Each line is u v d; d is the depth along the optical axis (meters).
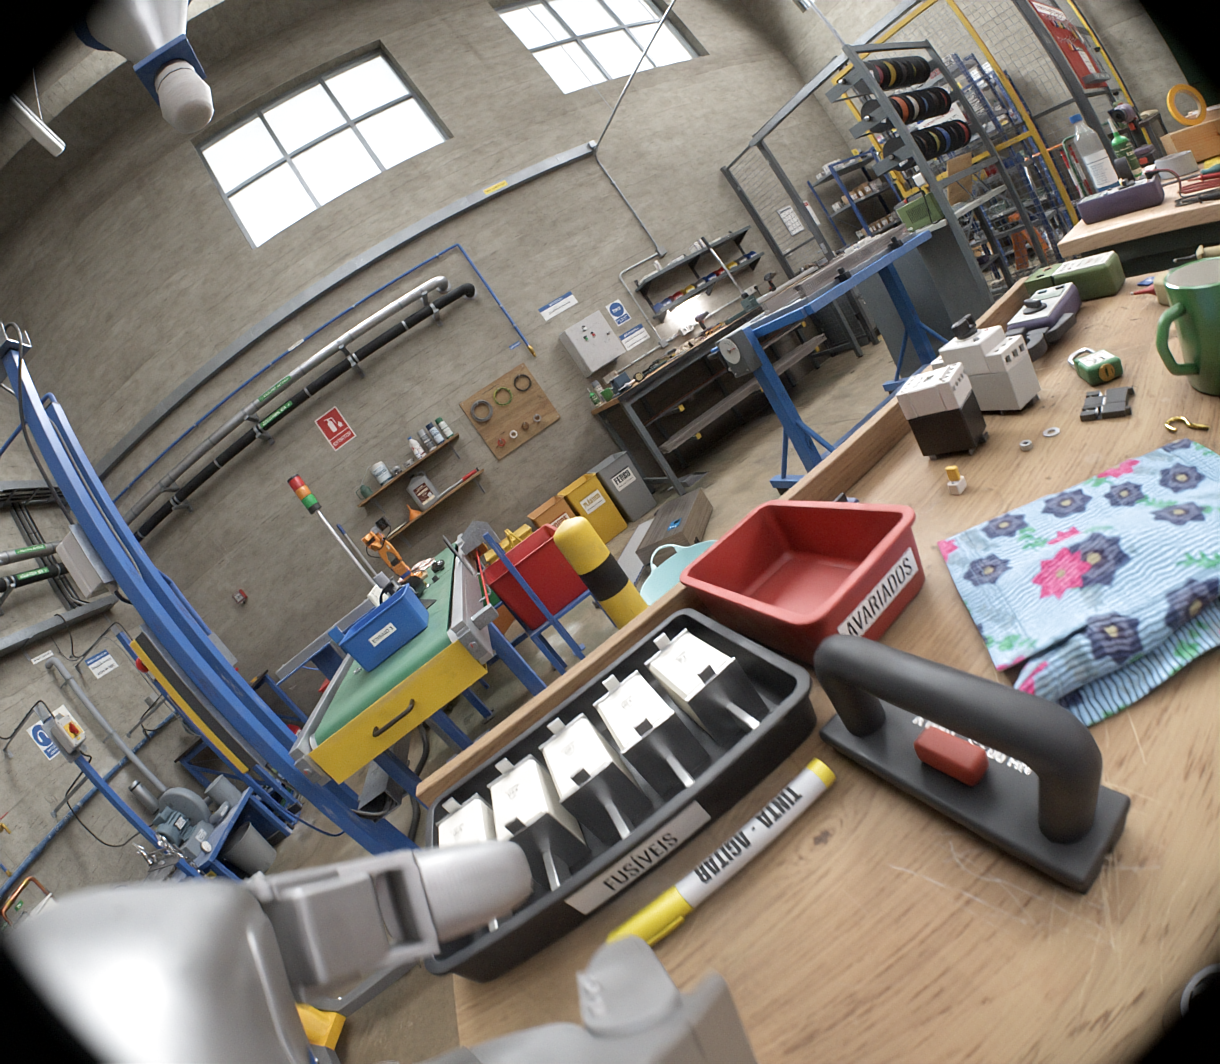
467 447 3.821
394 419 3.615
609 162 3.911
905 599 0.296
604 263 4.009
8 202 1.845
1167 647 0.148
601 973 0.066
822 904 0.175
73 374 2.631
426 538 3.788
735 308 4.451
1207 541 0.148
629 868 0.230
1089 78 1.394
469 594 1.256
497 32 3.394
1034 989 0.093
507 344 3.832
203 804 2.025
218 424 3.158
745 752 0.237
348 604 3.632
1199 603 0.137
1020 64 2.545
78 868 1.241
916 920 0.144
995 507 0.321
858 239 4.880
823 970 0.148
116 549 0.792
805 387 4.356
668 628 0.402
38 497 2.195
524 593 1.951
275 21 2.595
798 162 4.541
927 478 0.415
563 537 0.918
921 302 2.403
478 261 3.676
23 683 1.534
